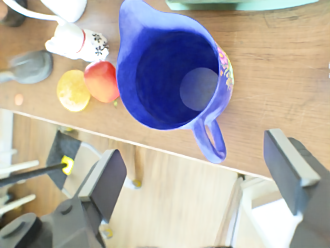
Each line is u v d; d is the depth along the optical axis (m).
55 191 1.731
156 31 0.179
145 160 1.284
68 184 1.643
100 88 0.277
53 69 0.399
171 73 0.260
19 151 1.949
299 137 0.218
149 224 1.300
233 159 0.252
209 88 0.257
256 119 0.237
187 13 0.267
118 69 0.176
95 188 0.090
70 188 1.635
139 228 1.339
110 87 0.281
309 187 0.069
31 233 0.077
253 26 0.232
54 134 1.685
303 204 0.071
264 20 0.226
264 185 0.841
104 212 0.094
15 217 2.016
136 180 1.308
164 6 0.281
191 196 1.155
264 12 0.226
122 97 0.177
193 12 0.263
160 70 0.244
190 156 0.278
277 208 0.734
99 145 1.457
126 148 1.348
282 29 0.219
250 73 0.237
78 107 0.346
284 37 0.219
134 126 0.318
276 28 0.222
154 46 0.202
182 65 0.258
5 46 0.464
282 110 0.224
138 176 1.317
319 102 0.209
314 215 0.056
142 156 1.293
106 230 1.430
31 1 0.411
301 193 0.071
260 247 1.002
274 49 0.224
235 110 0.247
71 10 0.340
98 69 0.269
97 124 0.353
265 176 0.236
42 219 0.085
